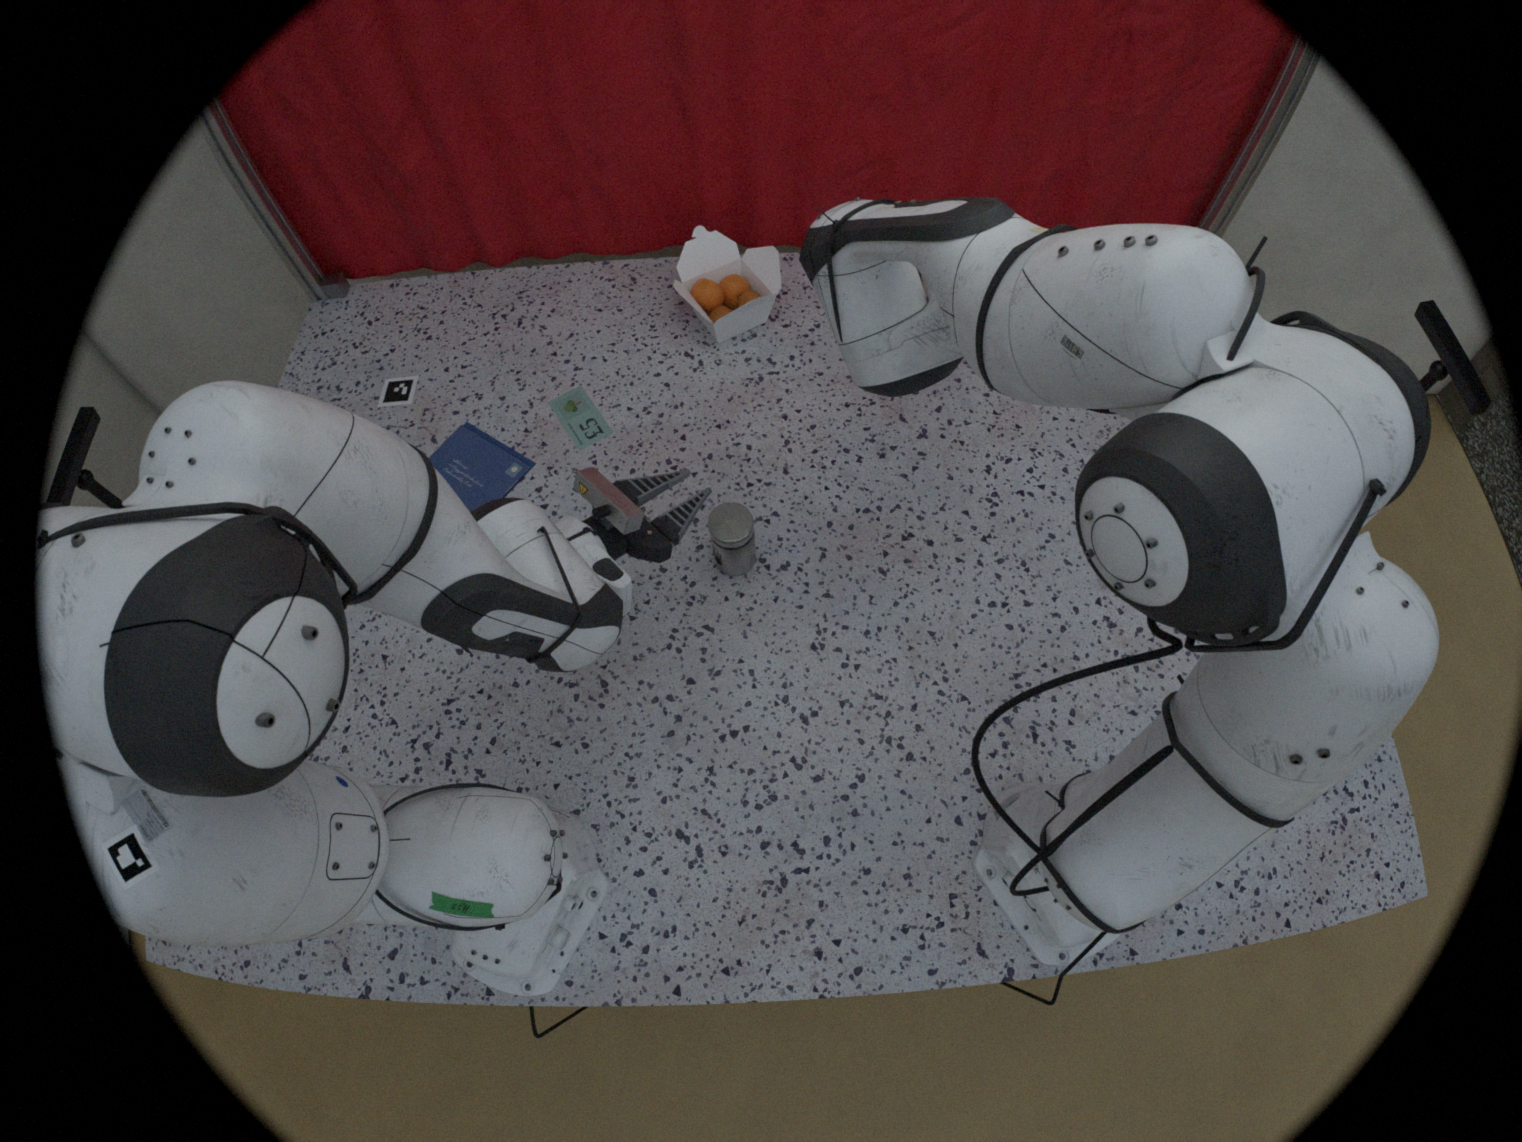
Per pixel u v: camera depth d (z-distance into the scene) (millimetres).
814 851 815
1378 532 1887
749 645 928
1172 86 975
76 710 187
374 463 339
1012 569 981
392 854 449
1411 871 788
